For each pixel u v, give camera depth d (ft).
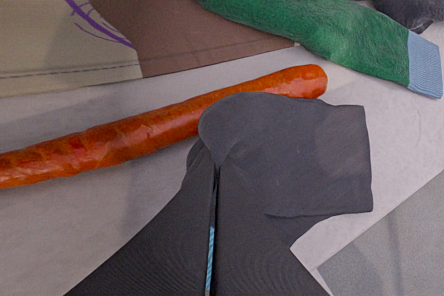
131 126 0.403
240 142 0.440
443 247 3.761
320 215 0.605
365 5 0.937
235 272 0.266
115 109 0.442
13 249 0.350
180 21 0.543
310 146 0.643
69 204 0.383
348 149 0.690
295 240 0.559
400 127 0.860
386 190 0.754
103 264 0.229
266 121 0.495
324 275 2.674
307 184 0.608
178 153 0.477
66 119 0.408
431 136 0.931
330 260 2.769
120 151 0.391
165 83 0.498
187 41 0.540
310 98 0.639
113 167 0.419
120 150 0.391
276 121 0.527
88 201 0.393
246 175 0.487
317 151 0.650
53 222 0.371
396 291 3.103
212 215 0.453
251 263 0.282
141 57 0.482
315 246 0.585
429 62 1.004
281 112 0.543
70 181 0.390
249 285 0.262
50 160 0.352
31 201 0.368
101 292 0.213
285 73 0.590
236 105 0.448
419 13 1.003
